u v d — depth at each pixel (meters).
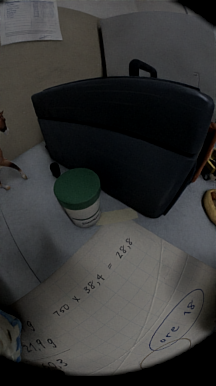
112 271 0.106
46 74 0.260
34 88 0.263
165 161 0.084
